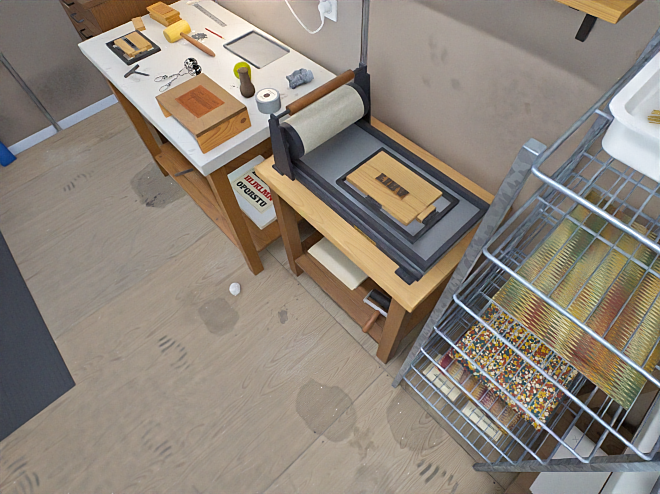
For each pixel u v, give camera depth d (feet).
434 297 5.448
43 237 6.944
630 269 2.555
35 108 7.920
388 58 3.970
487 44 3.049
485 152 3.760
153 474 4.828
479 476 4.724
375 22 3.797
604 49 2.442
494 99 3.316
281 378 5.461
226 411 5.234
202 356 5.663
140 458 4.932
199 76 4.320
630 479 2.431
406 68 3.868
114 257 6.660
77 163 7.980
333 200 3.831
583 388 4.521
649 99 1.616
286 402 5.281
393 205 3.647
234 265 6.505
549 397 3.274
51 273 6.515
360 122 4.271
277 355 5.645
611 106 1.320
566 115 2.913
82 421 5.193
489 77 3.220
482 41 3.066
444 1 3.097
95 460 4.924
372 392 5.323
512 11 2.740
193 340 5.801
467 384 3.947
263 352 5.675
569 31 2.536
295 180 4.123
